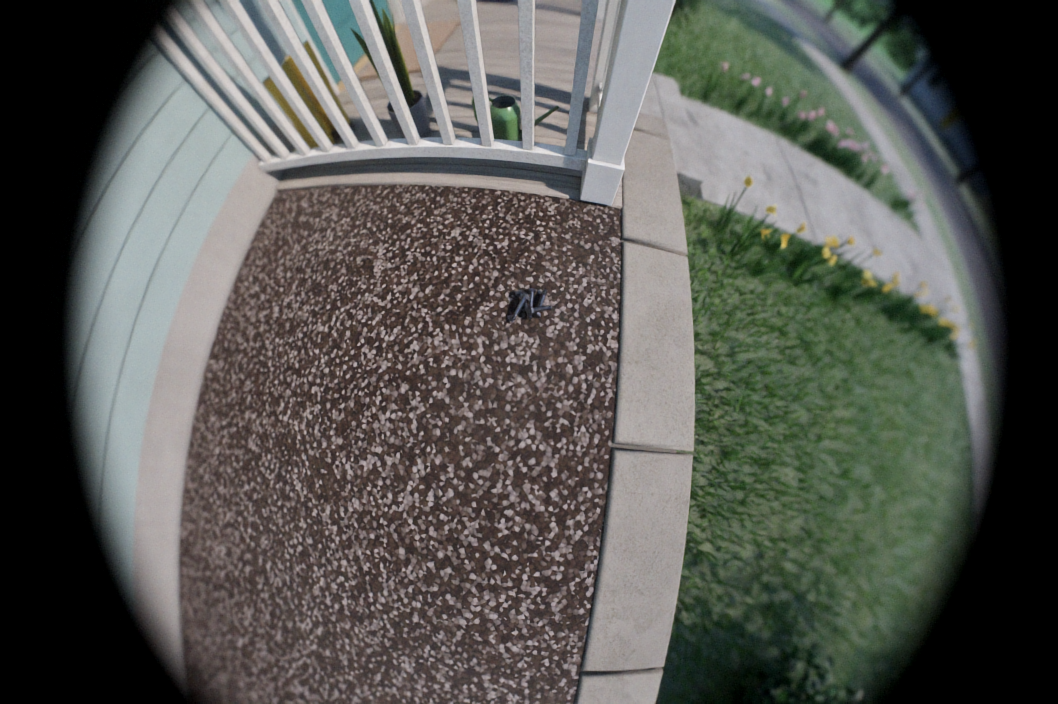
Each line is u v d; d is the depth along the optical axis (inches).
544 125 33.27
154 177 12.64
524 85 18.87
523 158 26.33
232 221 24.66
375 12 16.52
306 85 23.80
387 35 20.59
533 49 16.09
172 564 14.56
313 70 16.60
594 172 25.20
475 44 15.78
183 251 18.39
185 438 19.78
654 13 11.42
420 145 25.70
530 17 13.70
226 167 21.64
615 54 14.64
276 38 21.17
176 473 17.89
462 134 32.57
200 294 21.64
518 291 25.16
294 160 26.52
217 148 19.48
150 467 14.42
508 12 47.57
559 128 33.15
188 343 20.46
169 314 17.56
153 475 14.66
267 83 18.45
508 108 27.11
